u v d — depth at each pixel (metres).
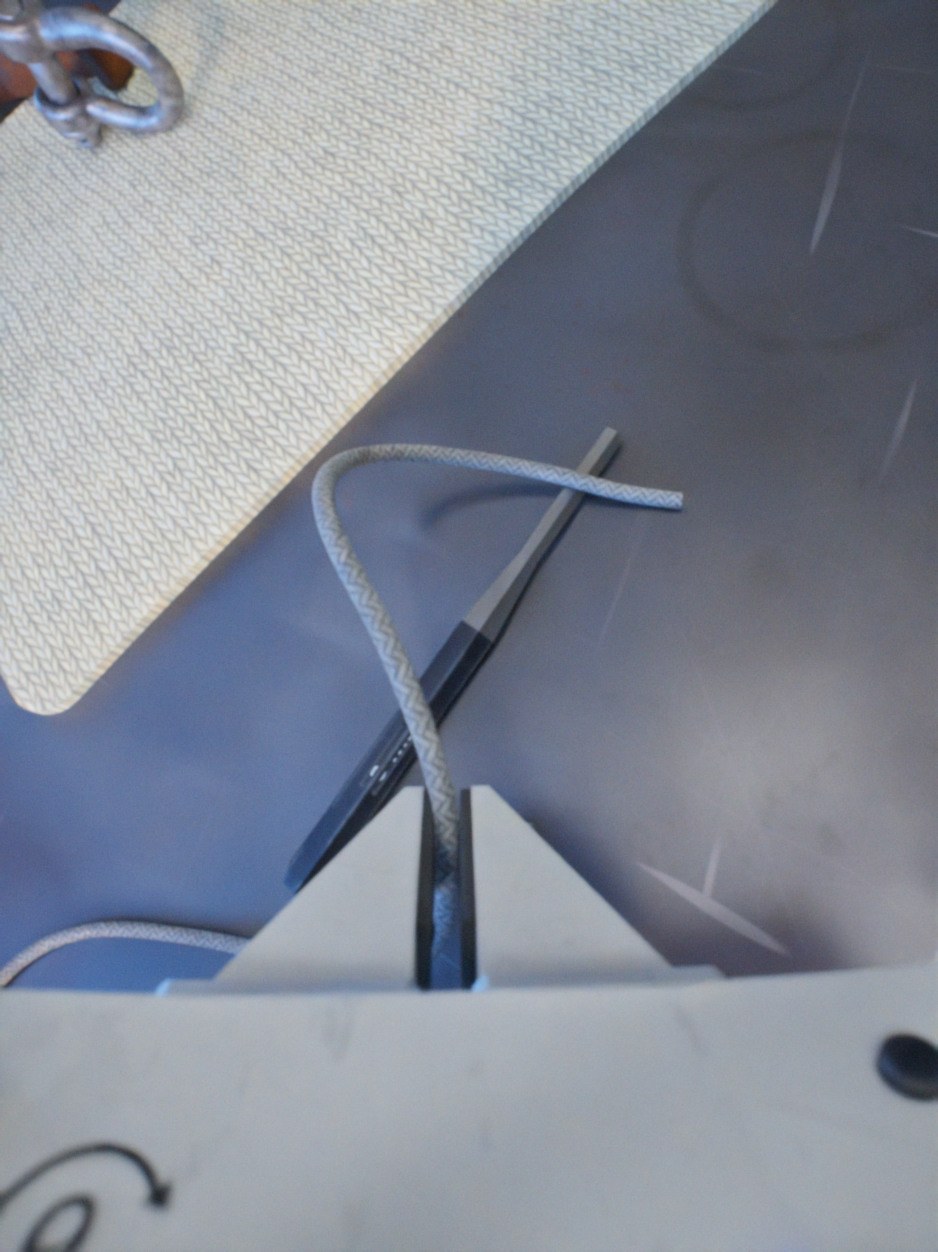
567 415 0.217
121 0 0.350
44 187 0.316
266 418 0.241
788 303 0.208
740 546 0.192
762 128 0.228
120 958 0.205
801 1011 0.070
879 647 0.176
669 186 0.230
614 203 0.234
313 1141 0.057
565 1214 0.052
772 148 0.225
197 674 0.225
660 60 0.241
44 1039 0.063
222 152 0.287
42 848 0.222
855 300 0.203
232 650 0.224
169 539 0.237
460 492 0.219
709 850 0.174
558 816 0.185
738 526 0.194
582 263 0.230
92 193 0.304
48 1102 0.058
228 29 0.313
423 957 0.109
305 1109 0.059
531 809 0.187
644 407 0.211
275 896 0.198
